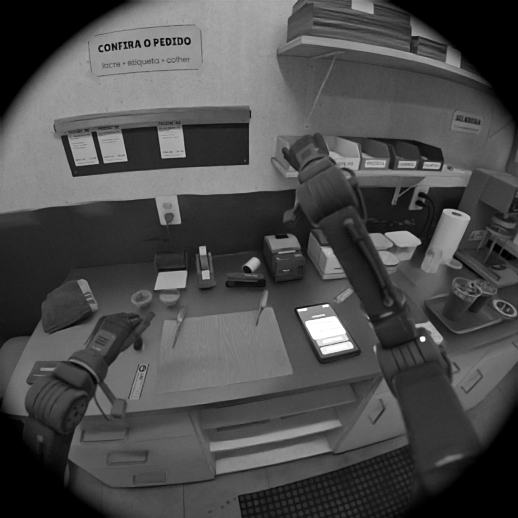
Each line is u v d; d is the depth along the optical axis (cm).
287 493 106.6
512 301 87.0
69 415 30.6
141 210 94.1
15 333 115.7
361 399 84.4
